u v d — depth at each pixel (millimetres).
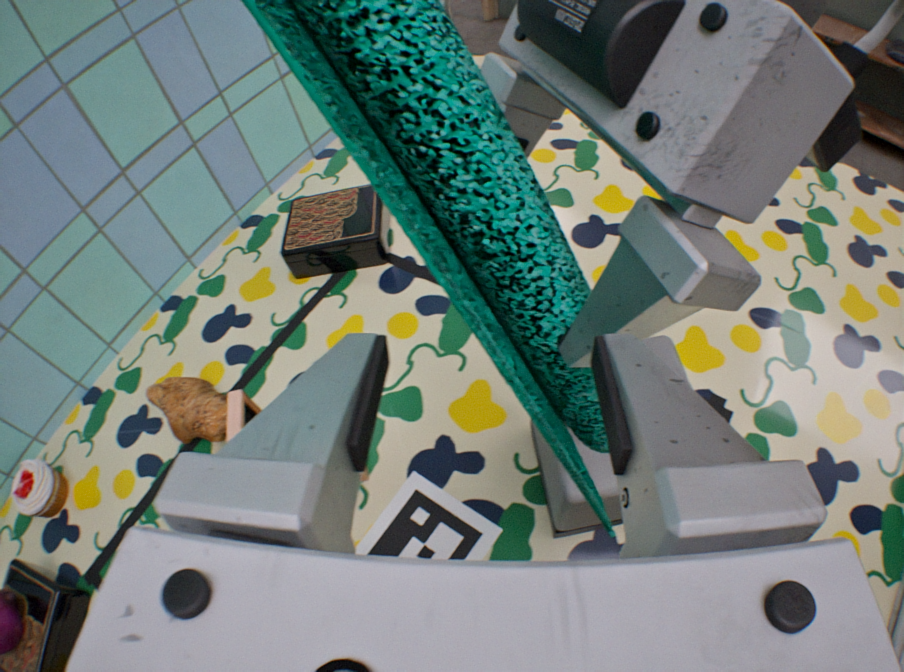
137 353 537
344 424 83
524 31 121
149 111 444
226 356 513
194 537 54
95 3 332
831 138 129
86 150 403
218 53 478
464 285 109
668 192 92
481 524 387
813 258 479
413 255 551
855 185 532
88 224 441
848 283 455
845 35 1391
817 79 75
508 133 117
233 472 68
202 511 63
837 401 390
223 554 52
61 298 446
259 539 65
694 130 84
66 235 423
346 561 52
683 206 100
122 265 500
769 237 502
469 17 2599
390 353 486
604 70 91
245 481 66
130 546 52
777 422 391
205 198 563
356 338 106
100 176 430
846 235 490
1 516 439
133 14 371
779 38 66
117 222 472
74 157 395
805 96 78
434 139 107
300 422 82
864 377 396
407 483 414
